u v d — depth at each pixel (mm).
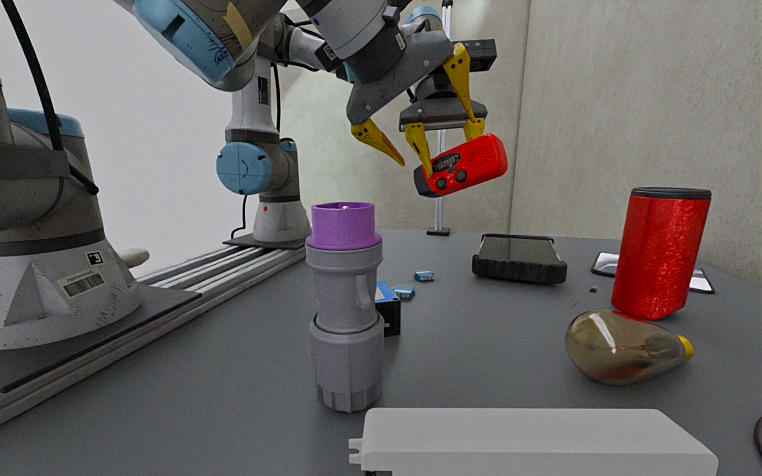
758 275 558
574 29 1652
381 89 313
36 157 230
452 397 262
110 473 200
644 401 256
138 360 317
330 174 3975
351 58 285
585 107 1433
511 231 3375
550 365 302
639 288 386
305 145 3977
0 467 205
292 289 495
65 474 200
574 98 1590
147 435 228
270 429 232
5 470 203
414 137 424
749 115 594
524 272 495
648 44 948
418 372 294
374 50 276
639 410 173
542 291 477
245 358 318
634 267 388
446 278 536
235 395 267
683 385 273
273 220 652
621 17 1132
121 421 241
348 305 220
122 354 320
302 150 4004
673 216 353
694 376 285
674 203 351
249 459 209
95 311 305
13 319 274
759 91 576
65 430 233
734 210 615
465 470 149
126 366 308
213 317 406
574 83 1603
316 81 3749
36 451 216
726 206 634
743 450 211
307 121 3896
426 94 438
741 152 606
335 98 3734
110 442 223
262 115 524
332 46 282
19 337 274
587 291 475
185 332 370
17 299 275
